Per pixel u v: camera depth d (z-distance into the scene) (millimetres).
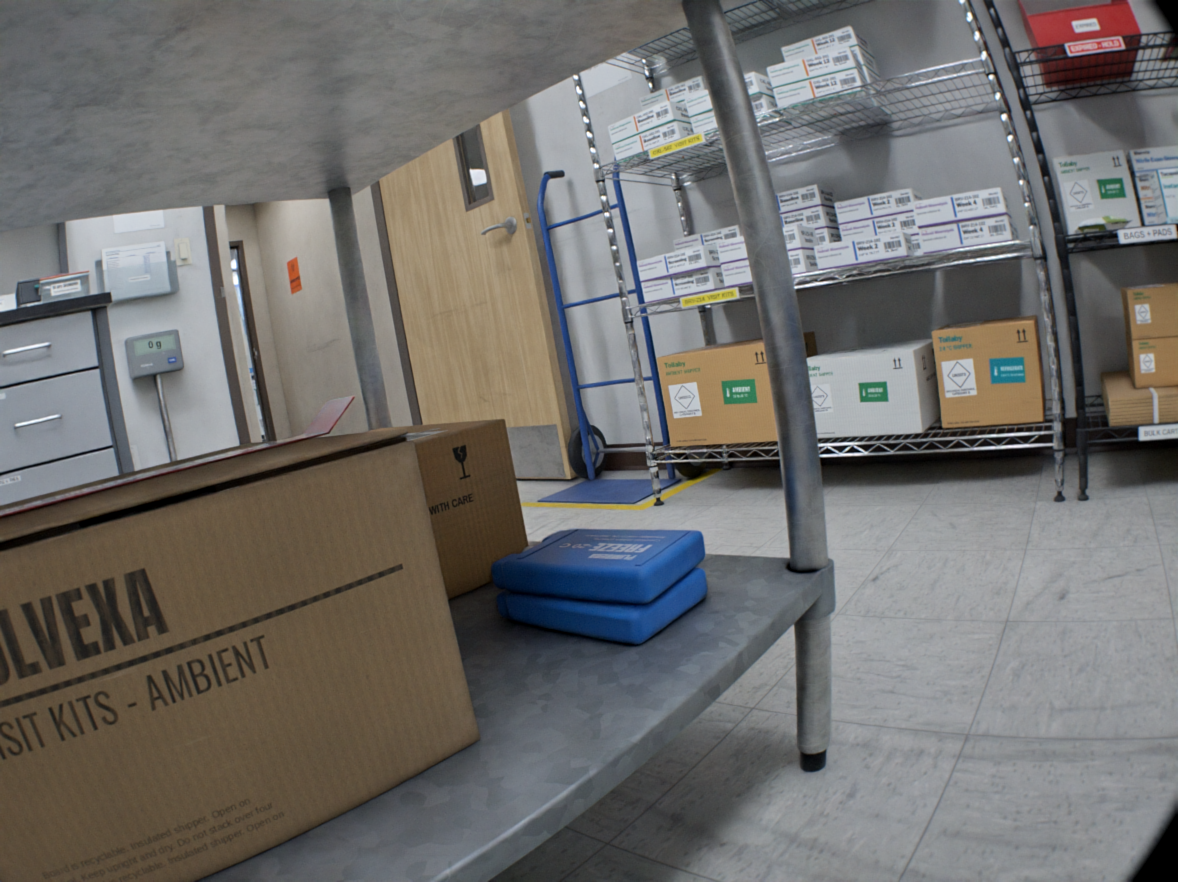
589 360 2695
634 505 2086
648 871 568
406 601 421
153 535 318
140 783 294
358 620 397
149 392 2439
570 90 2470
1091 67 1009
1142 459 1202
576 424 2809
